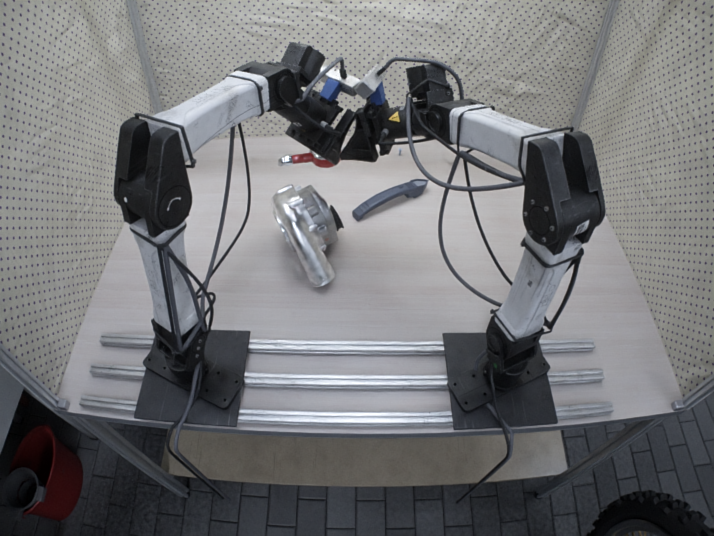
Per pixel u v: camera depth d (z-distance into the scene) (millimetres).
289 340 843
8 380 1012
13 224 645
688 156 741
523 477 1230
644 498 890
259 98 590
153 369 781
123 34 958
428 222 1076
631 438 885
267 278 966
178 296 632
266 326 887
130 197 511
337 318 900
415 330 881
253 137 1320
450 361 806
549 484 1287
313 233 895
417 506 1393
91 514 1324
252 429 750
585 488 1391
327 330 882
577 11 957
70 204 828
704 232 709
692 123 717
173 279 607
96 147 914
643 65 853
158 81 1156
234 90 557
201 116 520
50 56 686
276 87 611
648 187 897
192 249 1022
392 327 886
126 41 981
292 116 706
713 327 681
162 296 616
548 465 1248
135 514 1344
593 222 495
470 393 753
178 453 701
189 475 1240
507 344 669
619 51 944
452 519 1359
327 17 1027
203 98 537
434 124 656
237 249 1021
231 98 553
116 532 1293
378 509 1389
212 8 995
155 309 651
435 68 661
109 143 973
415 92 696
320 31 1058
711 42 642
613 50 971
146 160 520
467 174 654
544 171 462
